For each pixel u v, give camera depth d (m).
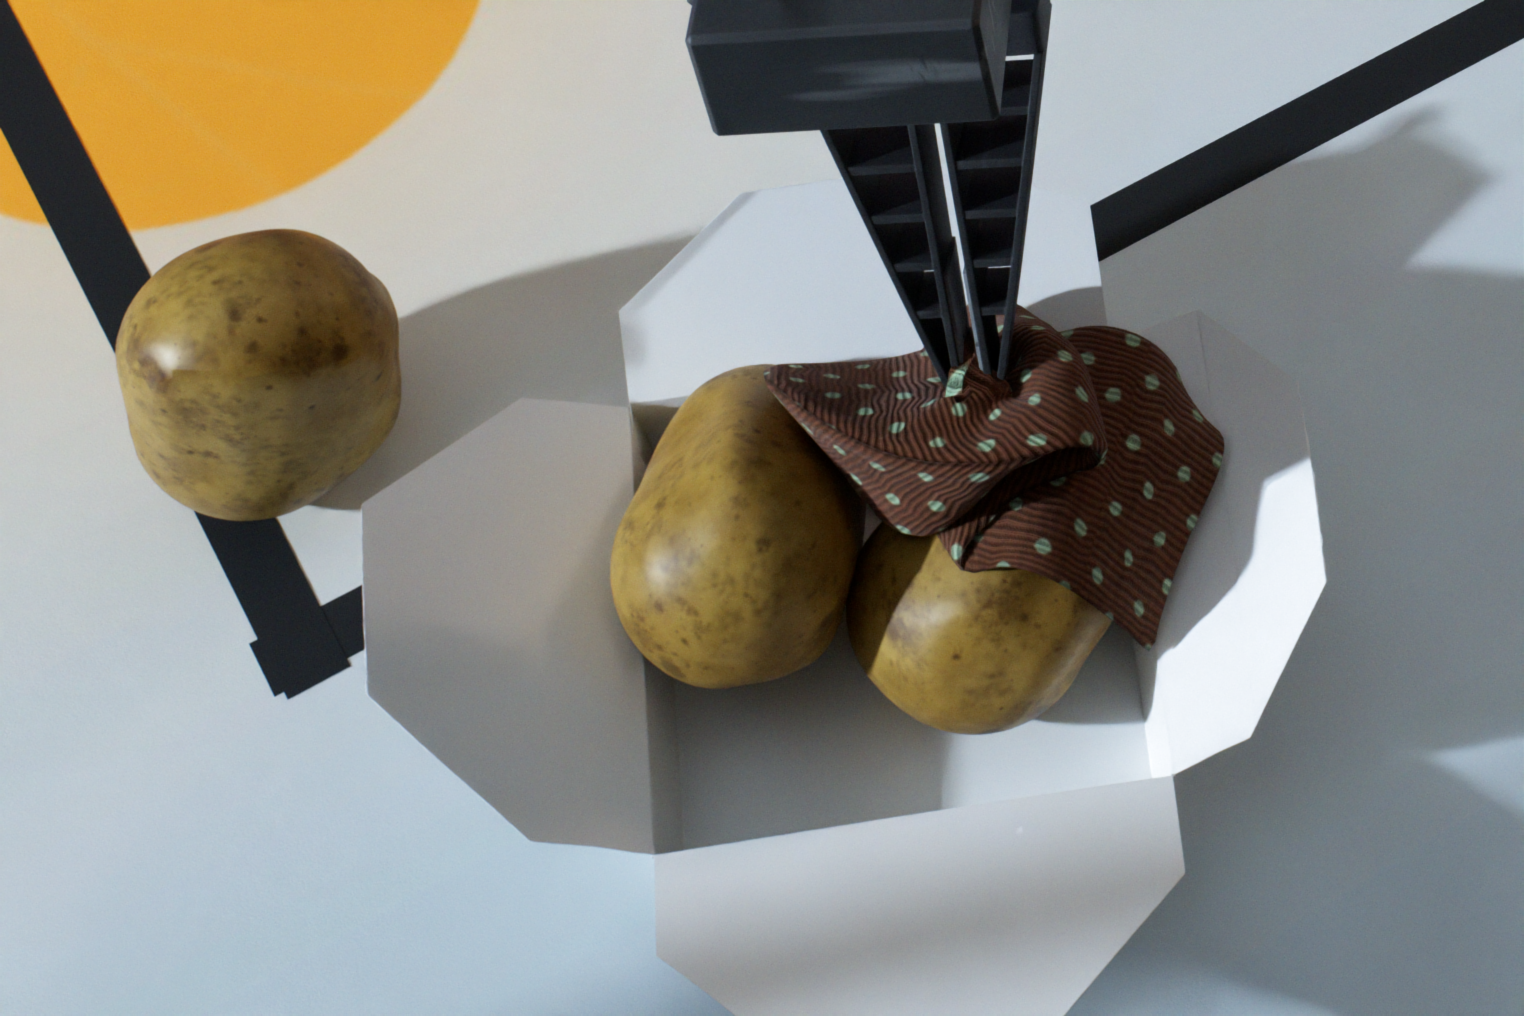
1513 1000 0.925
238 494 0.953
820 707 0.965
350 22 1.086
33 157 1.057
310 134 1.064
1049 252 0.988
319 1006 0.918
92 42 1.080
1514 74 1.086
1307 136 1.071
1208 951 0.930
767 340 0.979
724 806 0.949
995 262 0.890
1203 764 0.959
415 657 0.901
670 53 1.083
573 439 0.962
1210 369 0.972
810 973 0.870
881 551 0.934
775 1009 0.861
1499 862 0.946
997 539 0.911
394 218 1.048
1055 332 0.928
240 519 0.967
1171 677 0.935
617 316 1.031
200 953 0.925
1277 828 0.949
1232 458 0.955
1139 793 0.915
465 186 1.055
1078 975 0.862
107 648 0.971
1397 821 0.951
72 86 1.071
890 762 0.957
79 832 0.942
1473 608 0.986
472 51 1.081
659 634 0.907
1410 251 1.050
